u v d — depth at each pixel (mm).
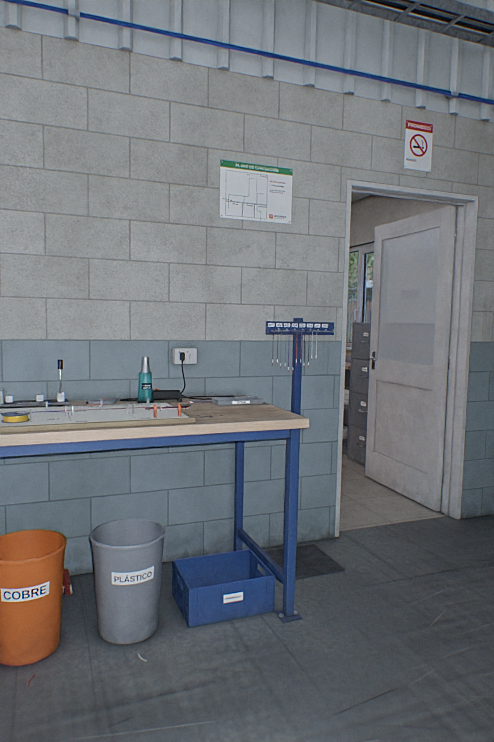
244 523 3047
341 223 3093
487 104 3349
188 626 2282
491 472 3685
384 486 4320
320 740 1676
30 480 2612
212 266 2841
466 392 3541
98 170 2593
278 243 2964
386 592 2611
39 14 2441
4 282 2491
